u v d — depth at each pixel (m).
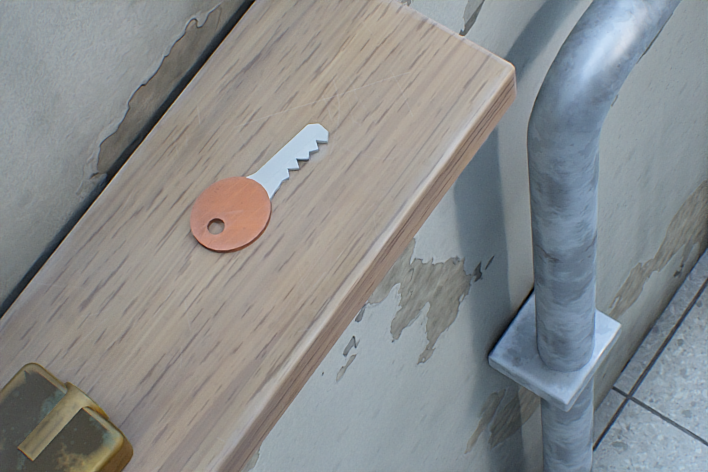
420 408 1.097
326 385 0.927
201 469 0.573
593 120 0.880
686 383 1.572
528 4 0.888
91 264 0.603
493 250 1.055
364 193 0.603
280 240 0.600
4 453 0.564
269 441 0.897
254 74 0.624
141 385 0.585
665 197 1.367
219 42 0.638
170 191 0.610
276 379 0.582
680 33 1.159
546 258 1.001
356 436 1.016
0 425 0.568
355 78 0.620
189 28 0.614
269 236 0.601
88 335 0.593
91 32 0.563
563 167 0.900
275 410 0.590
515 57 0.913
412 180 0.603
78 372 0.589
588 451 1.305
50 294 0.600
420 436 1.130
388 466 1.103
